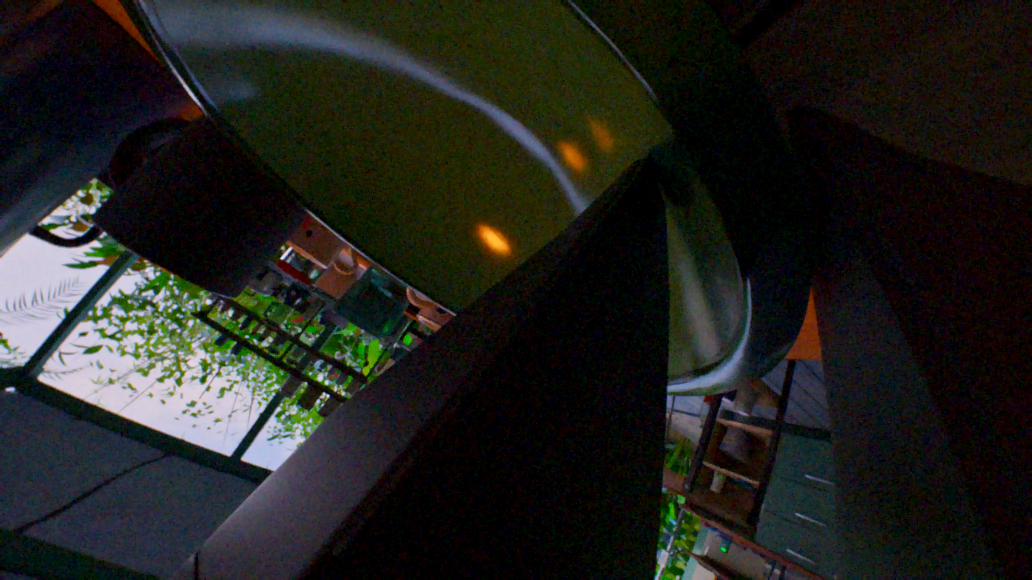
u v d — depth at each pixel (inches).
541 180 4.38
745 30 2.37
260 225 7.12
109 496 63.43
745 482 84.01
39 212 7.88
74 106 7.33
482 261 6.41
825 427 72.73
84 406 86.11
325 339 115.83
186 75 2.90
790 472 73.83
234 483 93.39
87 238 10.22
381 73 3.55
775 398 44.45
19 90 6.42
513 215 5.42
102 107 7.86
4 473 53.67
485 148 4.42
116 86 7.90
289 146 4.44
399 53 3.18
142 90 8.49
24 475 55.88
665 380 2.19
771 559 73.14
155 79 8.63
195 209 6.08
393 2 2.40
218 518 74.44
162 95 9.07
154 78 8.59
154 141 7.53
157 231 5.72
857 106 2.03
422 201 5.82
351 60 3.35
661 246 2.28
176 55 2.64
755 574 77.42
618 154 2.73
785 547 65.12
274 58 3.15
